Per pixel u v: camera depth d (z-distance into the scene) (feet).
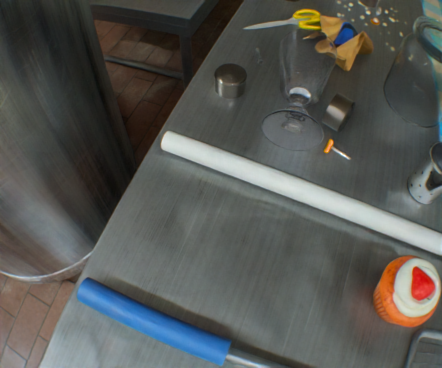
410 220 1.294
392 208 1.321
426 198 1.288
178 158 1.424
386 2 2.158
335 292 1.154
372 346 1.048
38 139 1.985
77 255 3.160
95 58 2.409
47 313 3.487
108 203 3.163
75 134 2.317
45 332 3.368
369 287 1.160
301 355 1.044
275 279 1.180
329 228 1.278
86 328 1.072
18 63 1.563
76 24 1.973
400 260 1.047
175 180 1.372
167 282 1.168
